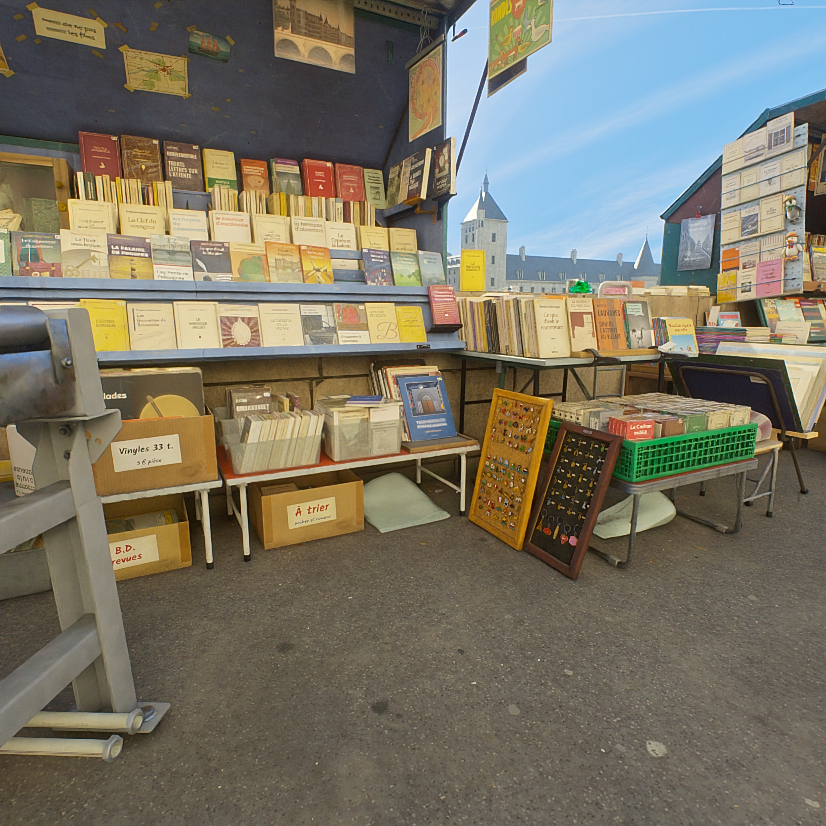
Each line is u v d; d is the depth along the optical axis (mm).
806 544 1775
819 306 3469
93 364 840
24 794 855
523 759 922
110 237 1613
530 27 1537
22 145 1991
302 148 2387
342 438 1745
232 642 1248
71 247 1563
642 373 2798
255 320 1775
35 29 1714
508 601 1425
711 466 1689
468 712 1030
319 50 1858
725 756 928
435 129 2138
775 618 1346
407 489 2169
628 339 1982
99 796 851
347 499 1842
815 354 2178
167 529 1573
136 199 1960
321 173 2417
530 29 1538
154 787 868
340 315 1901
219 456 1807
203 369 1918
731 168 3098
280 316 1819
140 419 1528
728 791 860
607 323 1924
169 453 1480
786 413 2056
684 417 1620
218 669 1154
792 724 1000
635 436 1548
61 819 813
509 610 1382
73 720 917
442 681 1117
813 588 1492
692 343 2758
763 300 3194
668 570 1596
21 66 1797
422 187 2085
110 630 941
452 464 2488
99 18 1734
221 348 1679
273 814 821
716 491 2300
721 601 1425
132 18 1760
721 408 1732
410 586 1503
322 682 1114
